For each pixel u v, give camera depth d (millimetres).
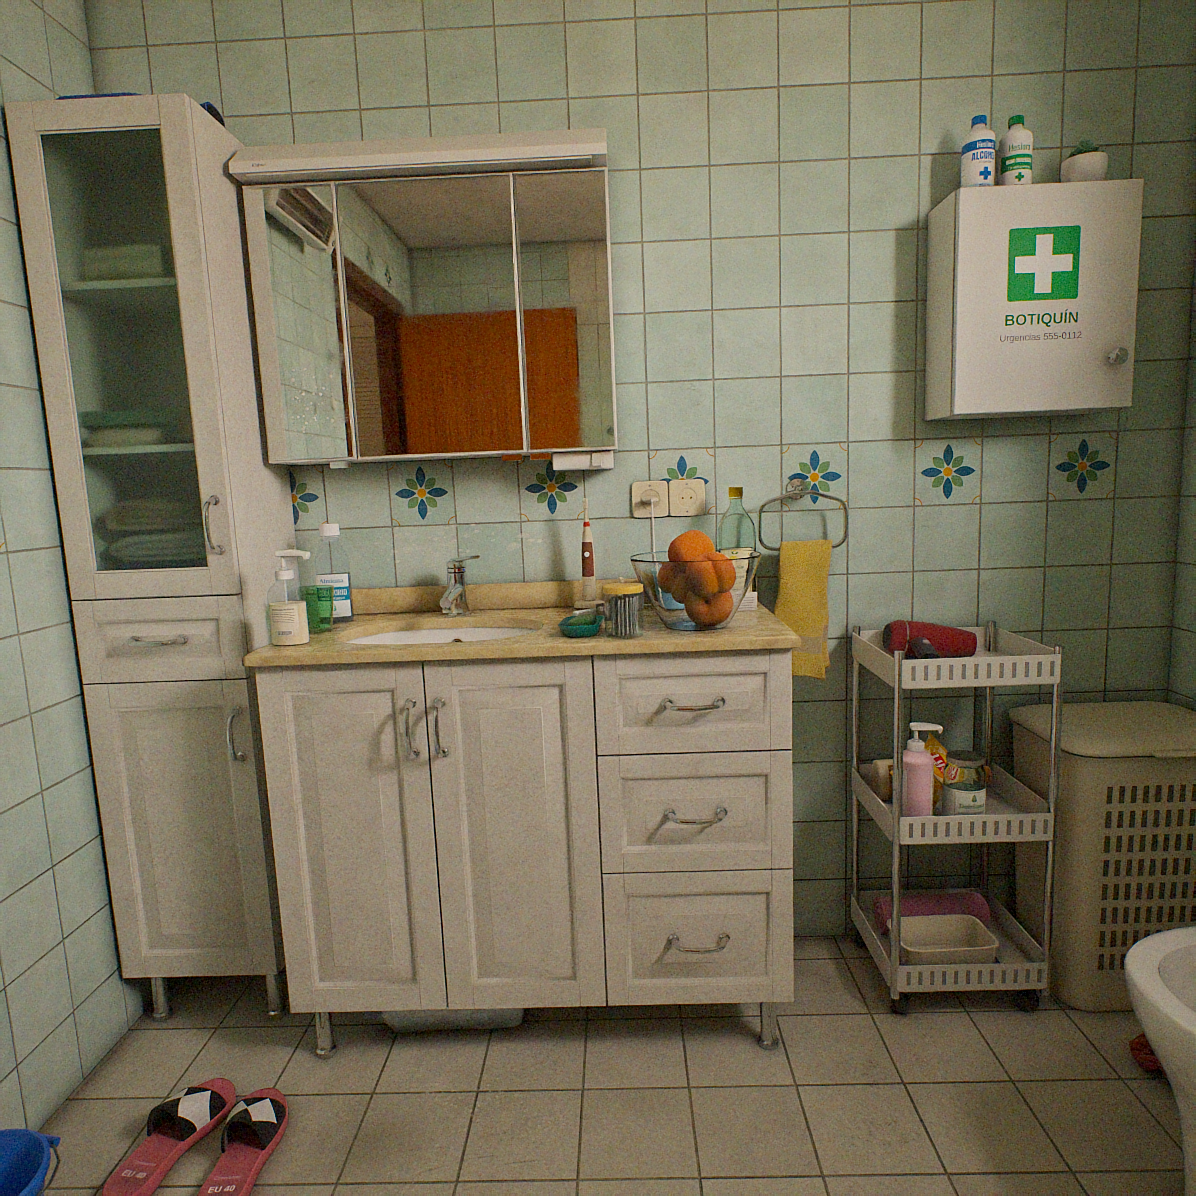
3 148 1477
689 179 1750
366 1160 1382
